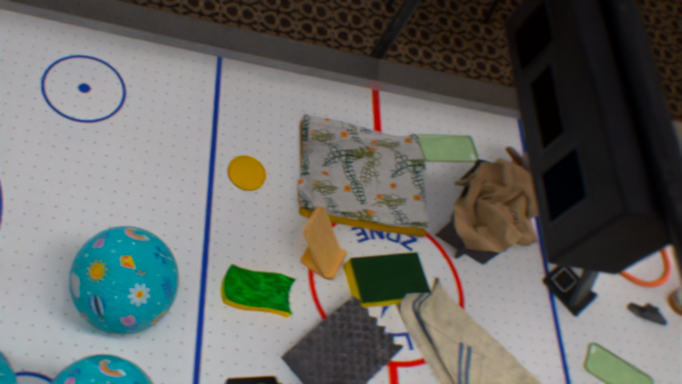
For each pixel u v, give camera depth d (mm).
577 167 906
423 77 1766
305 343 1331
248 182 1516
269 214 1498
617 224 840
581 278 1524
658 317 1614
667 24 3488
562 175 930
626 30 926
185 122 1550
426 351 1446
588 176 885
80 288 1181
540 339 1535
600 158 870
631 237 865
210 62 1646
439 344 1439
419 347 1446
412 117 1736
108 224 1389
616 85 913
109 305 1166
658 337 1621
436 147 1710
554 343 1540
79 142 1456
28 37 1542
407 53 2937
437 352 1439
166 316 1334
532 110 1015
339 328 1383
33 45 1536
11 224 1337
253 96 1634
